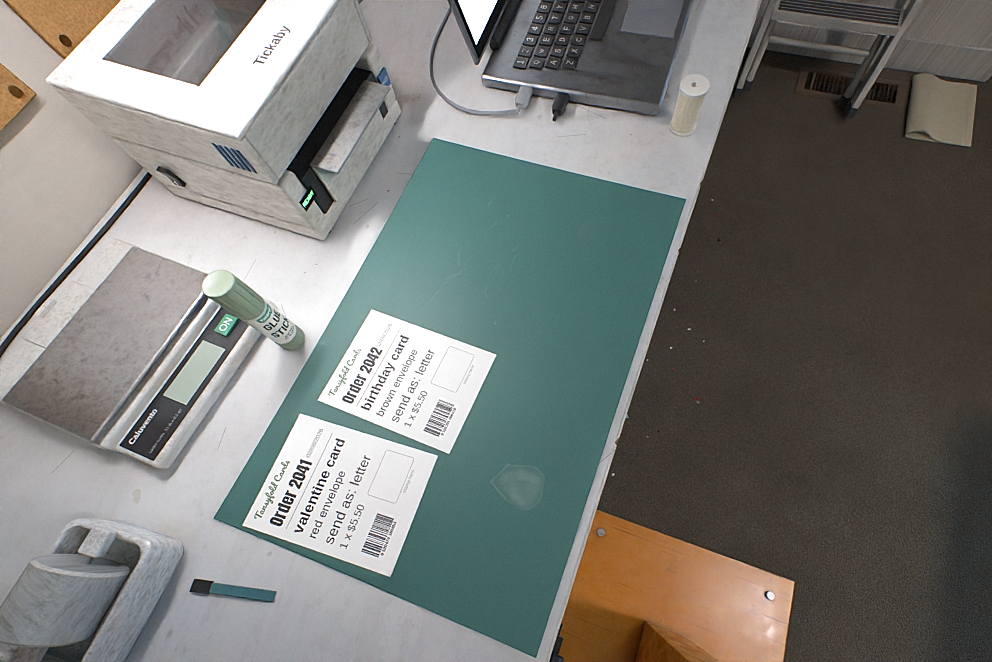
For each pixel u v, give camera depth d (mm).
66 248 471
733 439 1115
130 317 406
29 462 400
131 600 328
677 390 1167
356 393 401
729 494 1072
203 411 395
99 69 375
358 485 372
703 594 992
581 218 450
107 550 333
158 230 479
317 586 350
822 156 1388
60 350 398
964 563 996
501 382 396
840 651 954
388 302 431
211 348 407
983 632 952
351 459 380
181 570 361
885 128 1407
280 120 374
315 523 364
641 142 480
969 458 1068
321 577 352
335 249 458
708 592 993
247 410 404
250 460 386
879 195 1328
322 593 348
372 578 347
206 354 405
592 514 356
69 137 448
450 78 530
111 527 342
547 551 346
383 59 547
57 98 432
